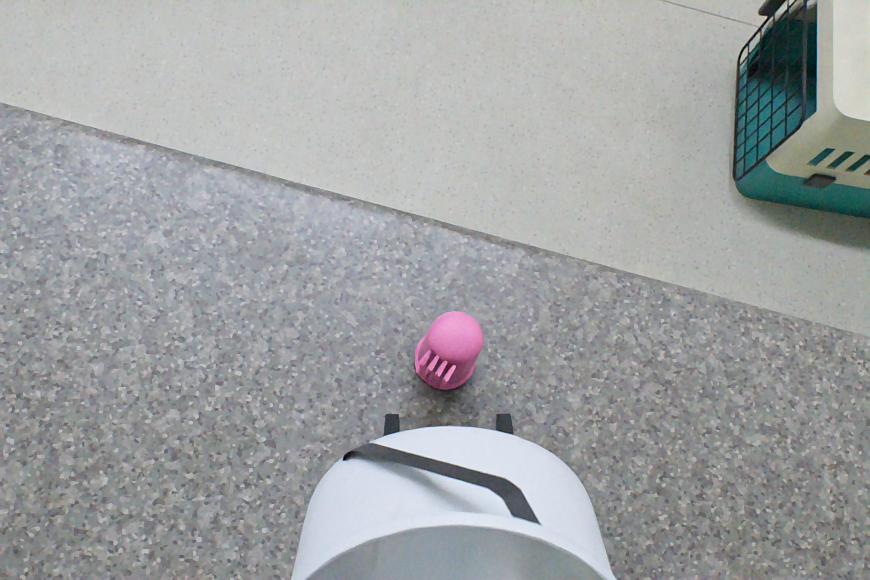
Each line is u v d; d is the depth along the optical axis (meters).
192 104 1.320
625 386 0.316
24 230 0.313
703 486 0.308
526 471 0.182
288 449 0.298
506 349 0.316
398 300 0.318
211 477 0.293
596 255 1.307
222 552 0.286
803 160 1.192
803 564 0.303
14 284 0.307
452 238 0.328
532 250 0.330
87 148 0.325
